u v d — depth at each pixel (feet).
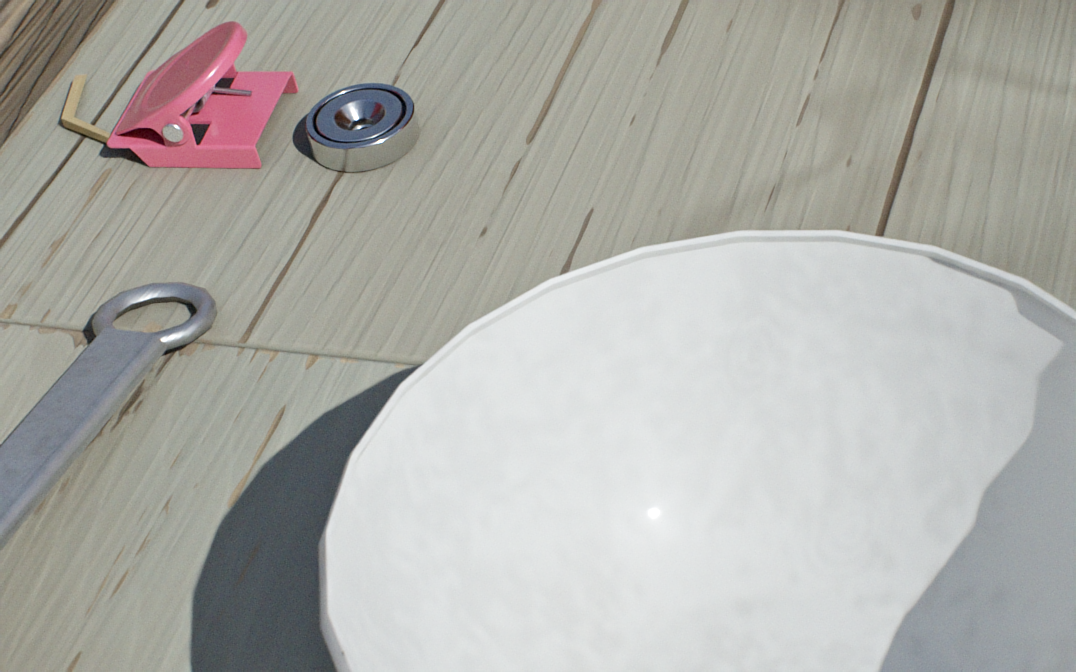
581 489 1.254
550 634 1.219
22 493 1.344
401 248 1.563
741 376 1.261
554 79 1.694
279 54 1.775
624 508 1.260
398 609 1.144
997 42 1.648
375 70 1.738
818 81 1.643
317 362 1.482
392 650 1.119
